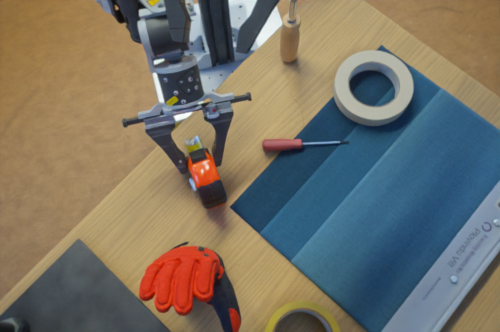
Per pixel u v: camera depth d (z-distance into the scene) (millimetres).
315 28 865
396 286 720
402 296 714
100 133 1783
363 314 710
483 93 821
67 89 1840
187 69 664
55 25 1928
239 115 816
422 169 777
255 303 722
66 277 729
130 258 746
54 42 1904
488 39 1876
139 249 750
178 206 769
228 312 587
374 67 826
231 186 778
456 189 765
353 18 870
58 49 1894
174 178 784
